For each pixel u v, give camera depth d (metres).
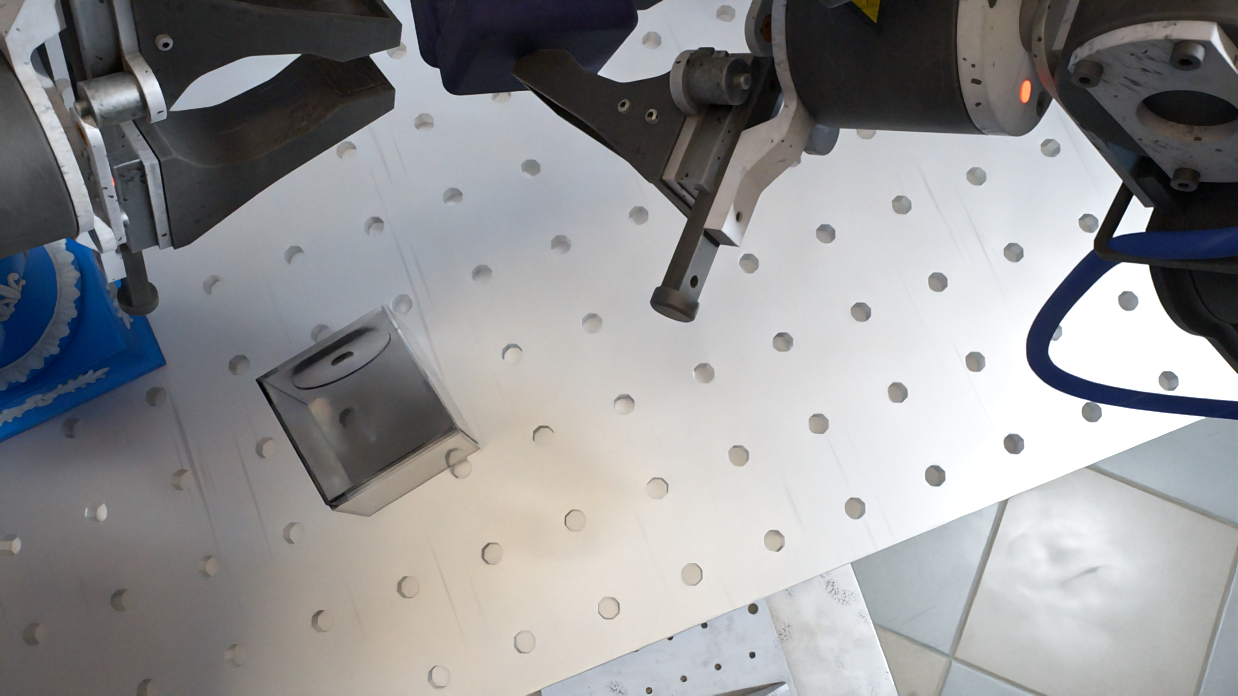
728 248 0.610
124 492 0.580
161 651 0.563
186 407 0.590
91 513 0.584
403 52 0.648
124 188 0.295
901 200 0.626
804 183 0.619
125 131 0.295
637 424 0.589
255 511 0.578
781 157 0.266
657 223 0.613
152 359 0.584
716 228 0.262
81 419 0.588
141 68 0.257
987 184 0.619
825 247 0.611
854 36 0.240
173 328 0.599
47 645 0.563
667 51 0.636
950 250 0.611
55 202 0.260
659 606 0.569
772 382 0.594
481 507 0.579
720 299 0.604
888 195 0.617
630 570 0.572
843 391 0.593
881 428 0.589
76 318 0.556
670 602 0.569
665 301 0.261
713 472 0.584
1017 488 0.582
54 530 0.575
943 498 0.581
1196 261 0.246
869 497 0.581
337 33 0.295
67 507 0.578
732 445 0.587
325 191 0.616
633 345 0.598
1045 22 0.233
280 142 0.319
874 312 0.603
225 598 0.568
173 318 0.600
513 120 0.626
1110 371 0.596
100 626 0.565
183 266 0.607
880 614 1.308
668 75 0.282
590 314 0.605
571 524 0.589
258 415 0.589
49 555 0.573
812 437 0.588
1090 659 1.298
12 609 0.567
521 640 0.576
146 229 0.314
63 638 0.564
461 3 0.305
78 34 0.251
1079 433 0.589
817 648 0.843
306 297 0.603
